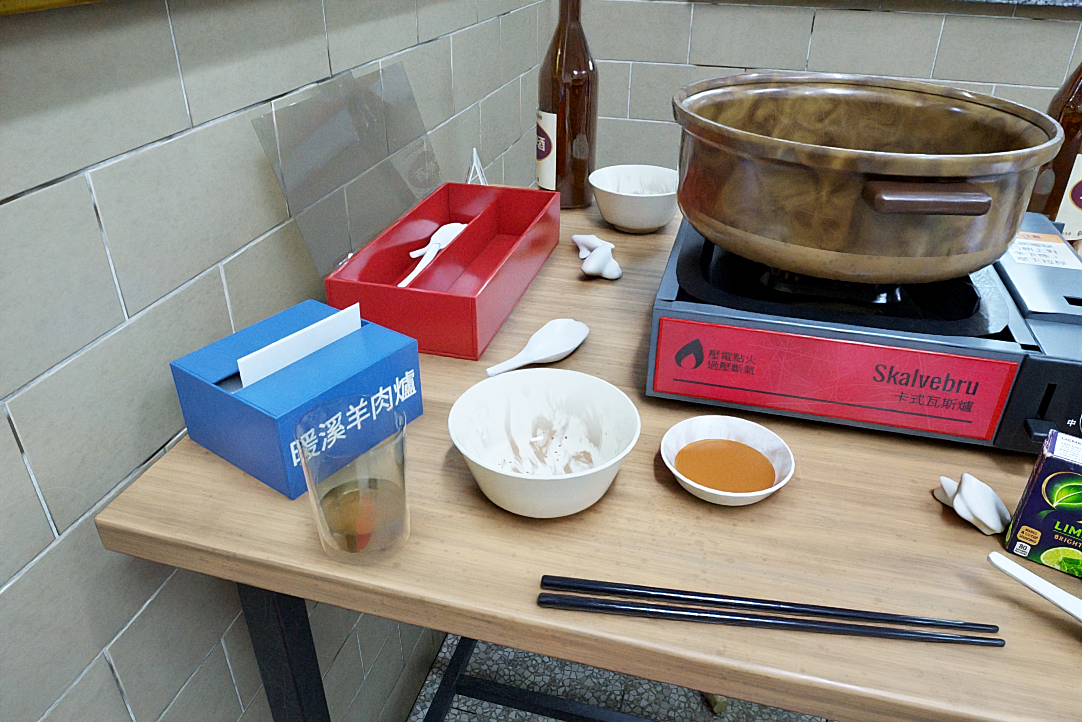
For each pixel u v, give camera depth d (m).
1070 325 0.512
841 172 0.468
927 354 0.495
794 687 0.377
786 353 0.521
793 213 0.496
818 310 0.528
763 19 1.310
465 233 0.771
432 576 0.431
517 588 0.424
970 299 0.522
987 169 0.455
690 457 0.512
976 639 0.388
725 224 0.536
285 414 0.459
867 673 0.376
